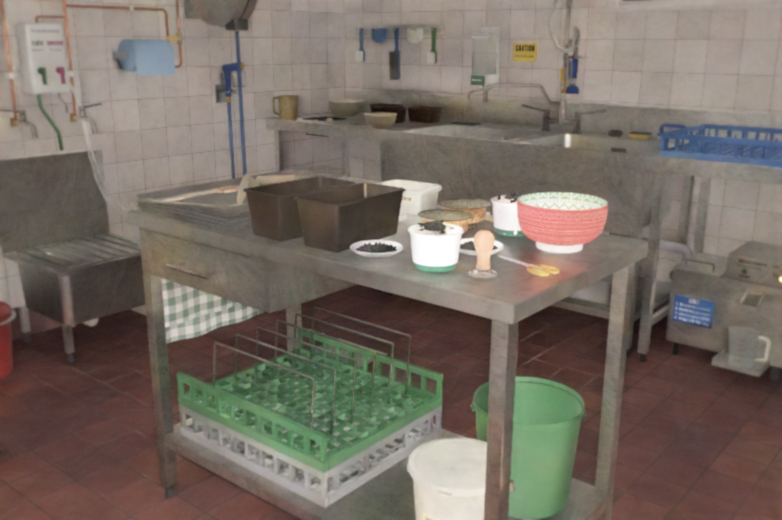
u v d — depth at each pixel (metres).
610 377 1.958
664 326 3.903
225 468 2.172
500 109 4.376
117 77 3.856
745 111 3.588
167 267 2.032
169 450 2.371
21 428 2.846
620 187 3.348
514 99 4.308
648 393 3.158
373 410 2.269
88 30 3.700
